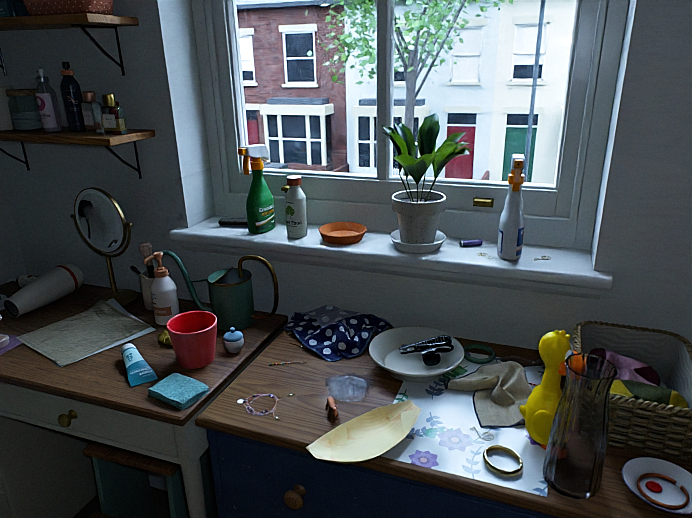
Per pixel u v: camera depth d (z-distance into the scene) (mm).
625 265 1087
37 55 1428
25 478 1389
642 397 929
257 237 1360
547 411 851
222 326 1318
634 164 1020
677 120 972
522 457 874
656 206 1031
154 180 1433
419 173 1153
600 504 784
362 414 988
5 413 1235
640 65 964
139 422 1079
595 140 1146
